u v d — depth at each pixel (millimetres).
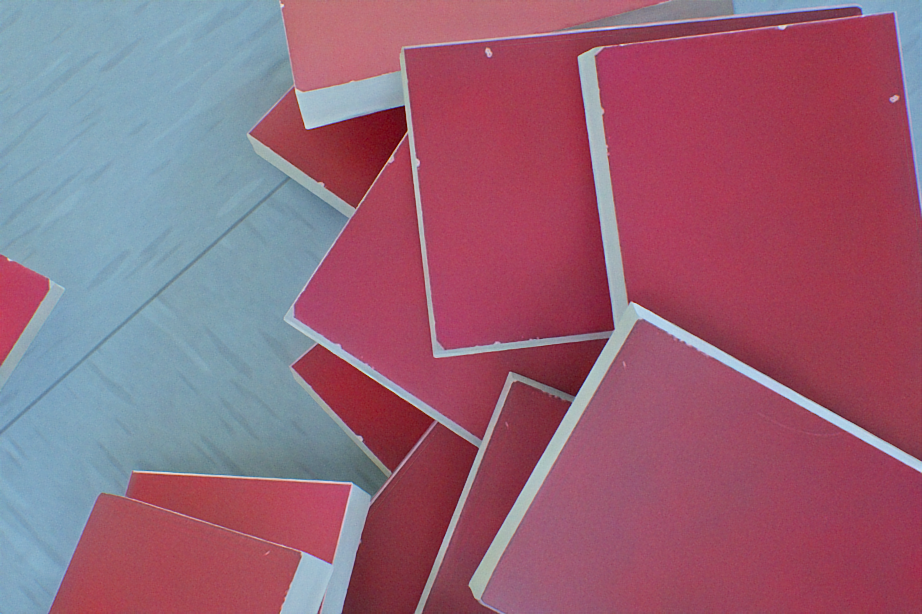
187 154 795
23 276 760
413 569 699
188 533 680
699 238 648
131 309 771
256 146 783
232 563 662
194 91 805
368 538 699
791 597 639
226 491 700
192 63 810
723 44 650
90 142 797
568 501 619
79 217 785
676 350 615
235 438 752
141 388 759
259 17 818
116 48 813
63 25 817
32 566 734
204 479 709
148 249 780
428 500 705
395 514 702
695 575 631
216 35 815
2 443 752
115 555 696
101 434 753
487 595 620
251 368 762
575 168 674
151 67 809
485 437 682
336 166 766
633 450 620
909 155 657
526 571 621
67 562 735
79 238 782
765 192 651
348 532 667
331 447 751
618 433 618
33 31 816
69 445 751
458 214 669
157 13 819
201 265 778
